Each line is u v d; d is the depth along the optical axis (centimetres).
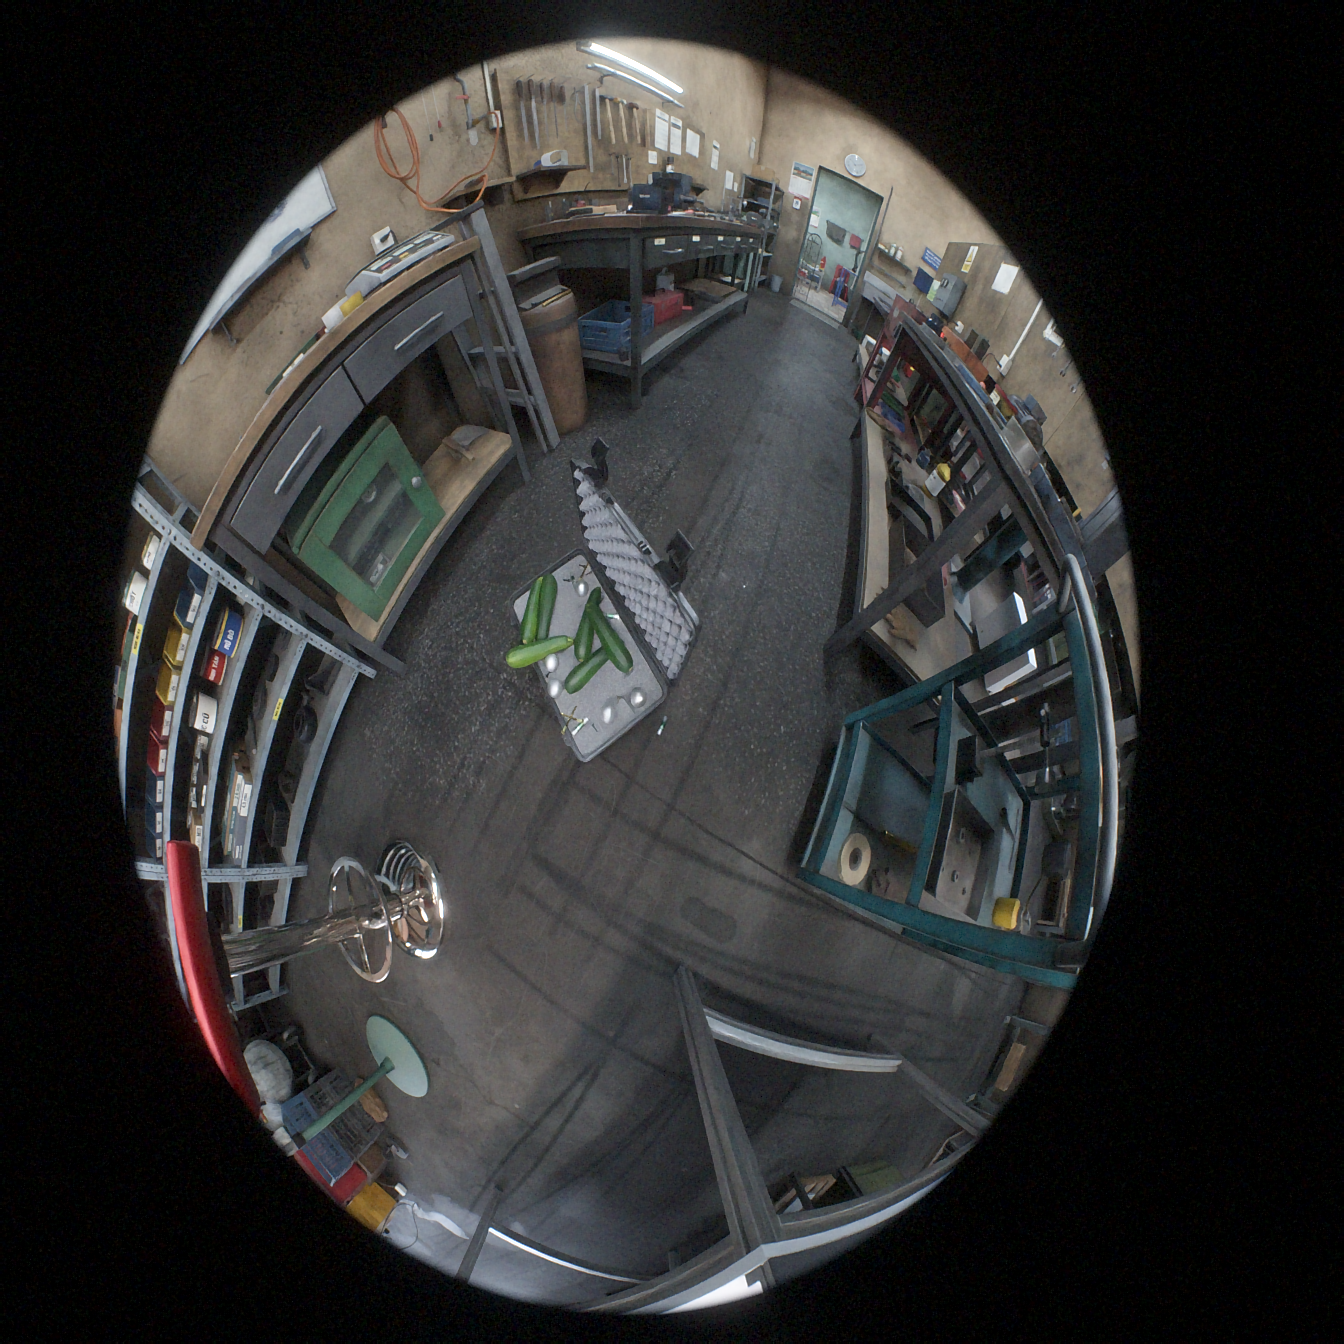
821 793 81.7
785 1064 54.8
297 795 70.5
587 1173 40.5
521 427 132.0
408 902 68.4
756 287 230.4
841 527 110.7
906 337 64.0
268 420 19.1
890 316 79.6
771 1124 45.1
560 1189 35.4
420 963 67.6
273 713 51.5
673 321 134.6
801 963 66.7
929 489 88.1
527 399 95.0
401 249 25.6
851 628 77.0
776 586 101.7
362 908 50.7
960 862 27.5
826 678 91.9
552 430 115.0
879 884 53.8
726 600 100.2
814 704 89.6
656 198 47.5
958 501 99.3
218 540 17.6
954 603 97.2
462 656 97.2
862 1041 51.6
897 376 136.5
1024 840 22.5
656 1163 42.8
